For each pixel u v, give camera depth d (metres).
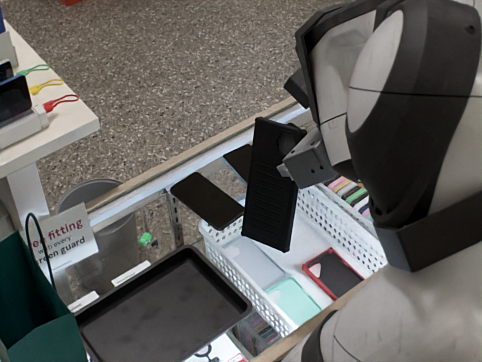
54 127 1.291
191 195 1.350
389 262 0.385
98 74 3.494
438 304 0.350
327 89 0.749
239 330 1.546
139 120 3.190
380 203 0.377
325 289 1.394
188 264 1.231
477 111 0.333
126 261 2.378
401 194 0.355
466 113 0.334
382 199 0.371
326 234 1.513
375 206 0.392
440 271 0.358
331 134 0.756
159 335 1.121
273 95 3.281
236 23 3.796
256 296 1.345
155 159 2.981
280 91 3.303
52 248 1.204
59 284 1.445
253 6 3.931
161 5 3.997
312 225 1.542
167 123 3.162
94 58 3.610
